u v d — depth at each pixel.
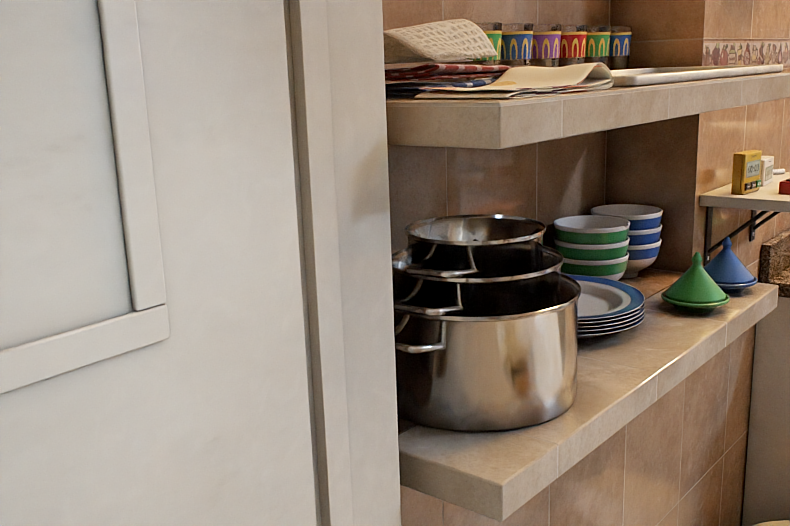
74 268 0.453
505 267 0.893
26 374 0.433
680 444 1.584
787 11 1.747
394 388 0.785
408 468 0.856
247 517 0.580
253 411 0.572
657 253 1.474
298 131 0.647
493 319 0.857
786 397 1.846
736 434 1.855
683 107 1.000
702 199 1.491
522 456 0.837
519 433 0.889
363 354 0.744
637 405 1.009
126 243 0.473
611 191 1.578
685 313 1.279
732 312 1.276
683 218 1.500
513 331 0.867
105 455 0.482
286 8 0.624
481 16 1.207
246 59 0.530
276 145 0.559
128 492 0.498
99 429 0.477
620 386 1.005
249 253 0.552
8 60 0.411
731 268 1.364
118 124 0.457
